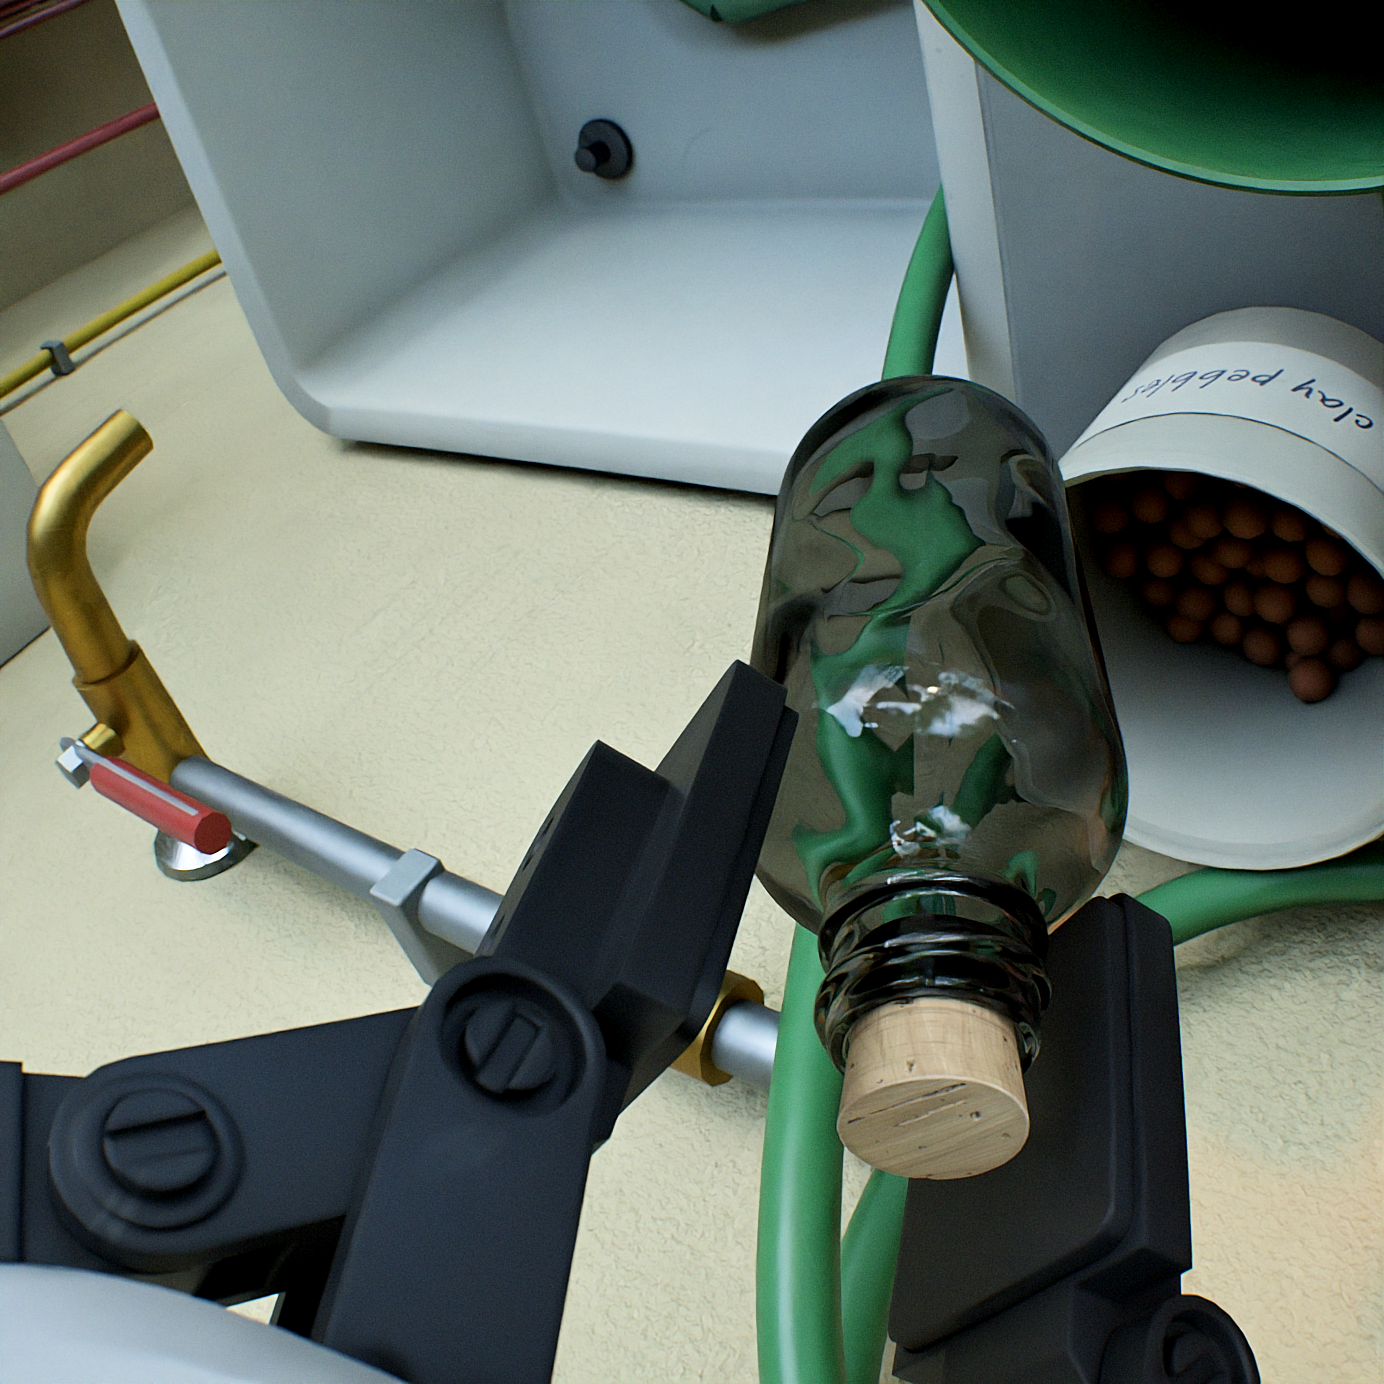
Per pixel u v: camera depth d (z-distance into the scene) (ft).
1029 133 1.020
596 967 0.277
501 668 1.705
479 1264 0.196
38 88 4.627
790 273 2.168
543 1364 0.188
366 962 1.327
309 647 1.877
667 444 1.859
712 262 2.301
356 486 2.297
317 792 1.586
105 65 4.850
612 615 1.742
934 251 1.379
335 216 2.295
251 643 1.933
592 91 2.489
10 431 3.285
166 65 1.929
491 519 2.053
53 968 1.433
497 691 1.665
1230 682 1.125
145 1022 1.326
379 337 2.443
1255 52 0.636
